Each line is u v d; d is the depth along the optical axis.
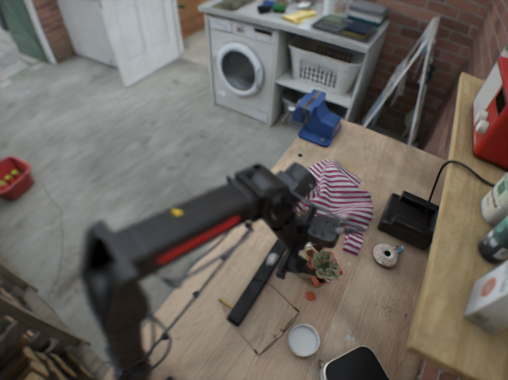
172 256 0.329
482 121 0.498
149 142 2.345
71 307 1.473
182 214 0.340
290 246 0.520
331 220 0.469
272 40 1.943
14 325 0.896
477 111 0.585
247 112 2.560
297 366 0.593
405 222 0.750
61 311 1.455
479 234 0.420
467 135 0.582
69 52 3.355
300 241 0.512
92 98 2.765
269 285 0.709
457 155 0.538
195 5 4.644
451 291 0.361
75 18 2.876
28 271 1.589
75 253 1.682
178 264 1.666
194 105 2.696
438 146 1.533
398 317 0.661
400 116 2.372
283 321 0.655
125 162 2.191
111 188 2.021
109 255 0.331
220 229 0.368
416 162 1.009
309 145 1.050
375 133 1.108
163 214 0.334
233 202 0.371
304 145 1.050
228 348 0.614
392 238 0.804
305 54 1.951
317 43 2.181
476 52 1.467
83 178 2.076
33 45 3.145
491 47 1.159
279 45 1.967
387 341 0.625
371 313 0.668
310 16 1.854
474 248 0.404
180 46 3.289
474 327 0.329
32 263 1.624
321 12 1.935
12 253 1.657
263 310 0.670
